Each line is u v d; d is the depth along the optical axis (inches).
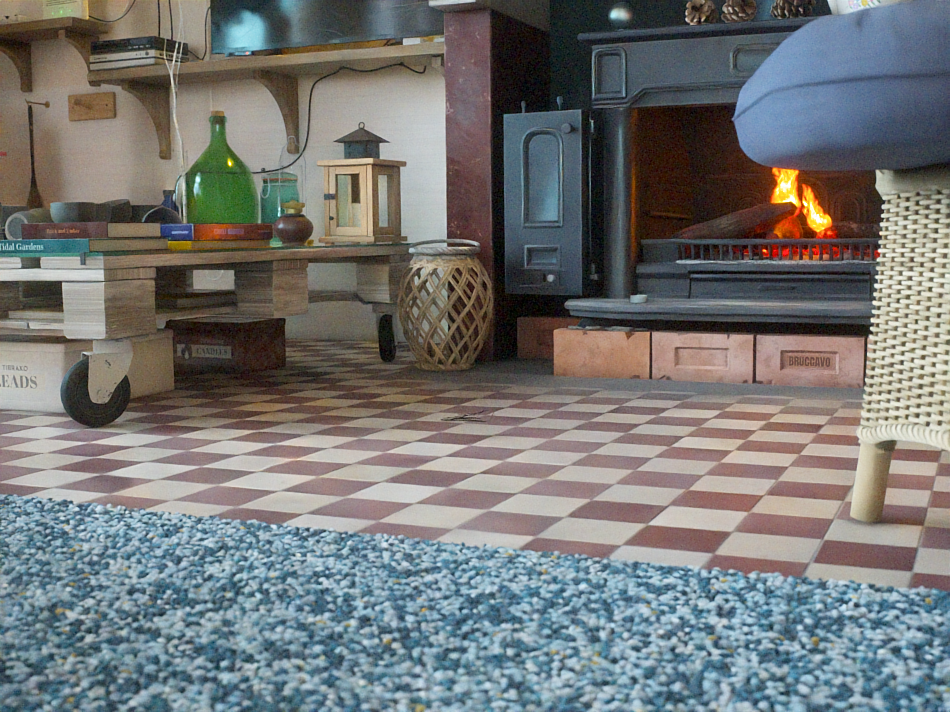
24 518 55.63
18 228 98.05
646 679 35.38
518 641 38.50
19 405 91.91
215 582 45.49
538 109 132.47
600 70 114.03
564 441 76.55
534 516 56.62
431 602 42.75
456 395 98.39
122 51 147.65
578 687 34.44
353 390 102.06
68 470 68.56
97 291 80.82
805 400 93.34
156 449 75.02
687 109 122.04
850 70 35.90
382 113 144.65
